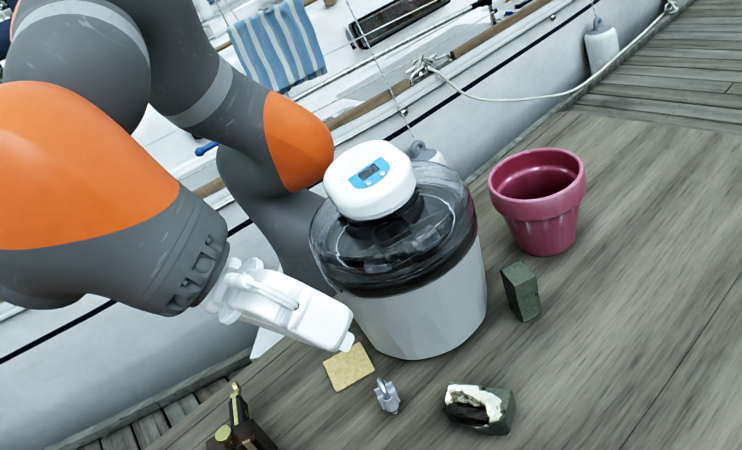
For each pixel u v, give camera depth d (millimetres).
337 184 615
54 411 2315
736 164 745
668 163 807
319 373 704
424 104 2576
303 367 724
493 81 2824
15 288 331
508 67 2862
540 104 3188
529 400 557
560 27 3042
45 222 296
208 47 706
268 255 2436
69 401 2316
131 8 579
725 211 676
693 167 777
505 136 3086
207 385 2013
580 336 602
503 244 792
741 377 485
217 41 2916
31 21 419
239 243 2328
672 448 457
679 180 764
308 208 1001
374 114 2430
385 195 562
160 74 676
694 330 549
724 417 461
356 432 603
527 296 624
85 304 2099
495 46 2725
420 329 610
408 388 630
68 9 428
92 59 419
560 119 1051
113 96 441
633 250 683
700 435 456
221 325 2492
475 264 614
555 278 694
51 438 2426
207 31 3023
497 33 2735
